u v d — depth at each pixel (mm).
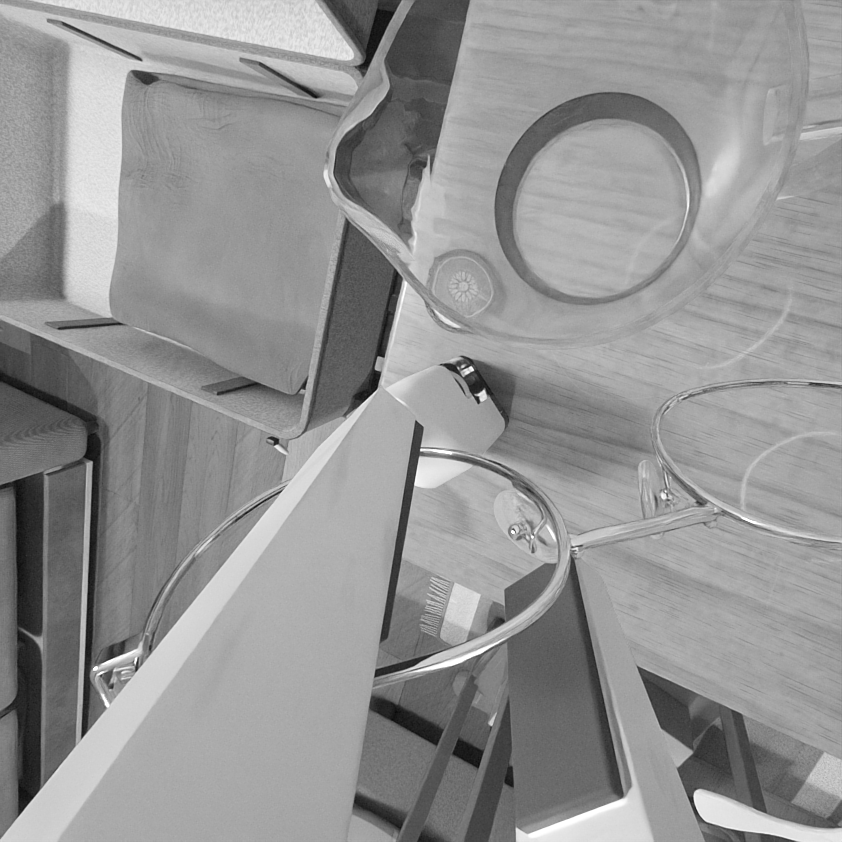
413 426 65
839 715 287
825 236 241
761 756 1134
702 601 299
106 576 1798
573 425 302
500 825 1168
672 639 310
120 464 1644
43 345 1643
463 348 314
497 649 1070
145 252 673
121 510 1692
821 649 282
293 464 1406
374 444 55
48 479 1471
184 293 671
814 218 241
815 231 241
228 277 646
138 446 1597
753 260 253
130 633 1825
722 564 290
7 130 691
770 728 1113
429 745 1307
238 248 636
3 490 1396
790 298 251
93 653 1932
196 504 1567
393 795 1171
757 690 299
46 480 1472
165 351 716
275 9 469
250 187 607
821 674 285
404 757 1261
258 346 638
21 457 1377
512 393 310
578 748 54
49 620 1643
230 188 617
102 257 770
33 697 1986
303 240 612
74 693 1855
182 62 621
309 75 509
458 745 1431
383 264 598
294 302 633
